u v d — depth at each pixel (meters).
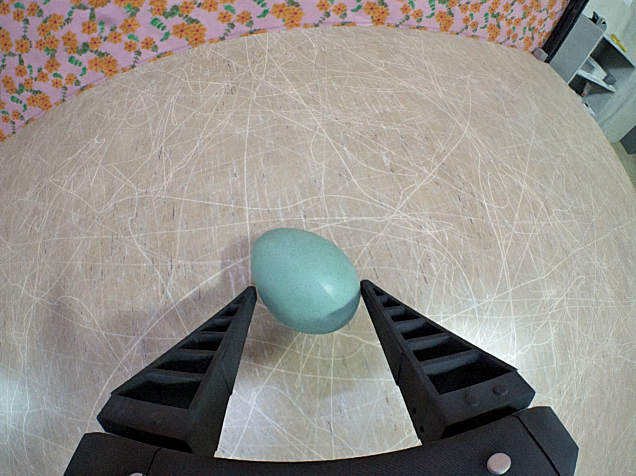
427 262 0.218
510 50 0.423
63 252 0.194
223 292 0.198
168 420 0.057
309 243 0.160
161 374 0.079
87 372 0.156
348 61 0.316
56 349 0.157
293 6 0.308
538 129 0.311
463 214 0.238
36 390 0.134
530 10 0.324
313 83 0.292
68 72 0.243
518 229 0.238
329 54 0.320
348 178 0.243
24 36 0.144
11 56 0.150
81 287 0.185
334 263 0.155
